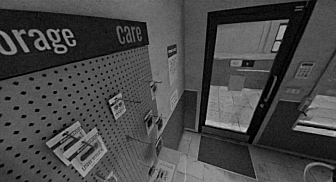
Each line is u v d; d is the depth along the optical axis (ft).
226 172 5.232
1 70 0.630
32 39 0.736
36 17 0.739
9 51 0.650
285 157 5.556
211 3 4.041
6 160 0.706
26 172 0.803
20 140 0.762
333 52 3.408
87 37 1.078
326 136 4.636
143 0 2.000
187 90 6.252
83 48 1.056
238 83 5.154
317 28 3.309
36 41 0.756
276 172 5.011
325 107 8.571
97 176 1.410
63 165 1.039
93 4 1.197
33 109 0.812
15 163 0.746
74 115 1.091
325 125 4.964
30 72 0.799
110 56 1.411
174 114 4.927
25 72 0.726
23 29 0.691
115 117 1.573
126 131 1.876
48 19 0.798
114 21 1.347
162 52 3.028
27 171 0.807
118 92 1.610
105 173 1.539
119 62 1.563
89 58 1.190
